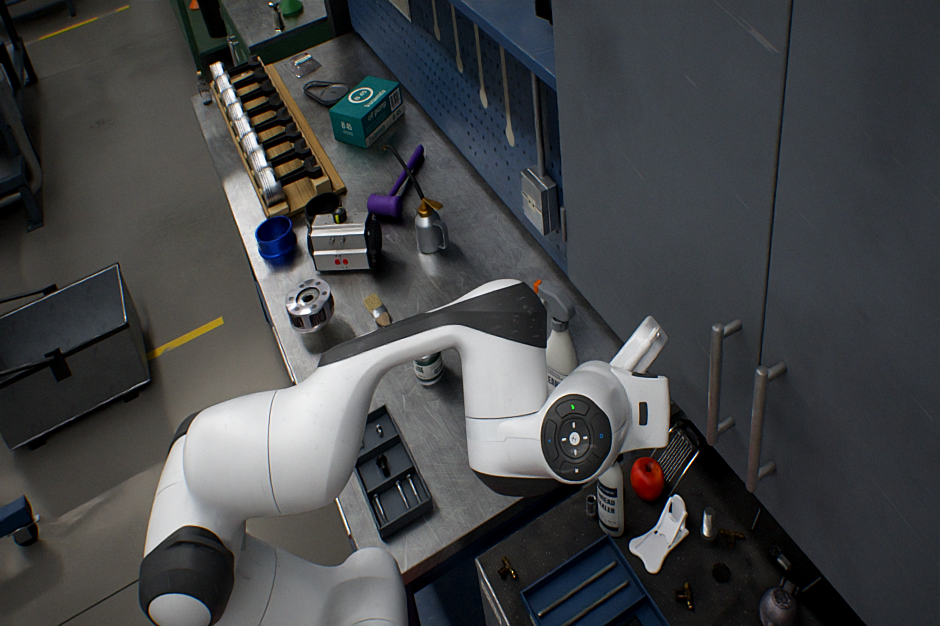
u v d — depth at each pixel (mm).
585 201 1204
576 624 1411
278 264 2299
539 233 2121
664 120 947
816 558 925
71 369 3274
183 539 848
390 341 848
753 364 926
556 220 1963
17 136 4436
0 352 3526
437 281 2134
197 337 3683
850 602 889
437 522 1608
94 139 5258
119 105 5562
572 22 1080
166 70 5853
